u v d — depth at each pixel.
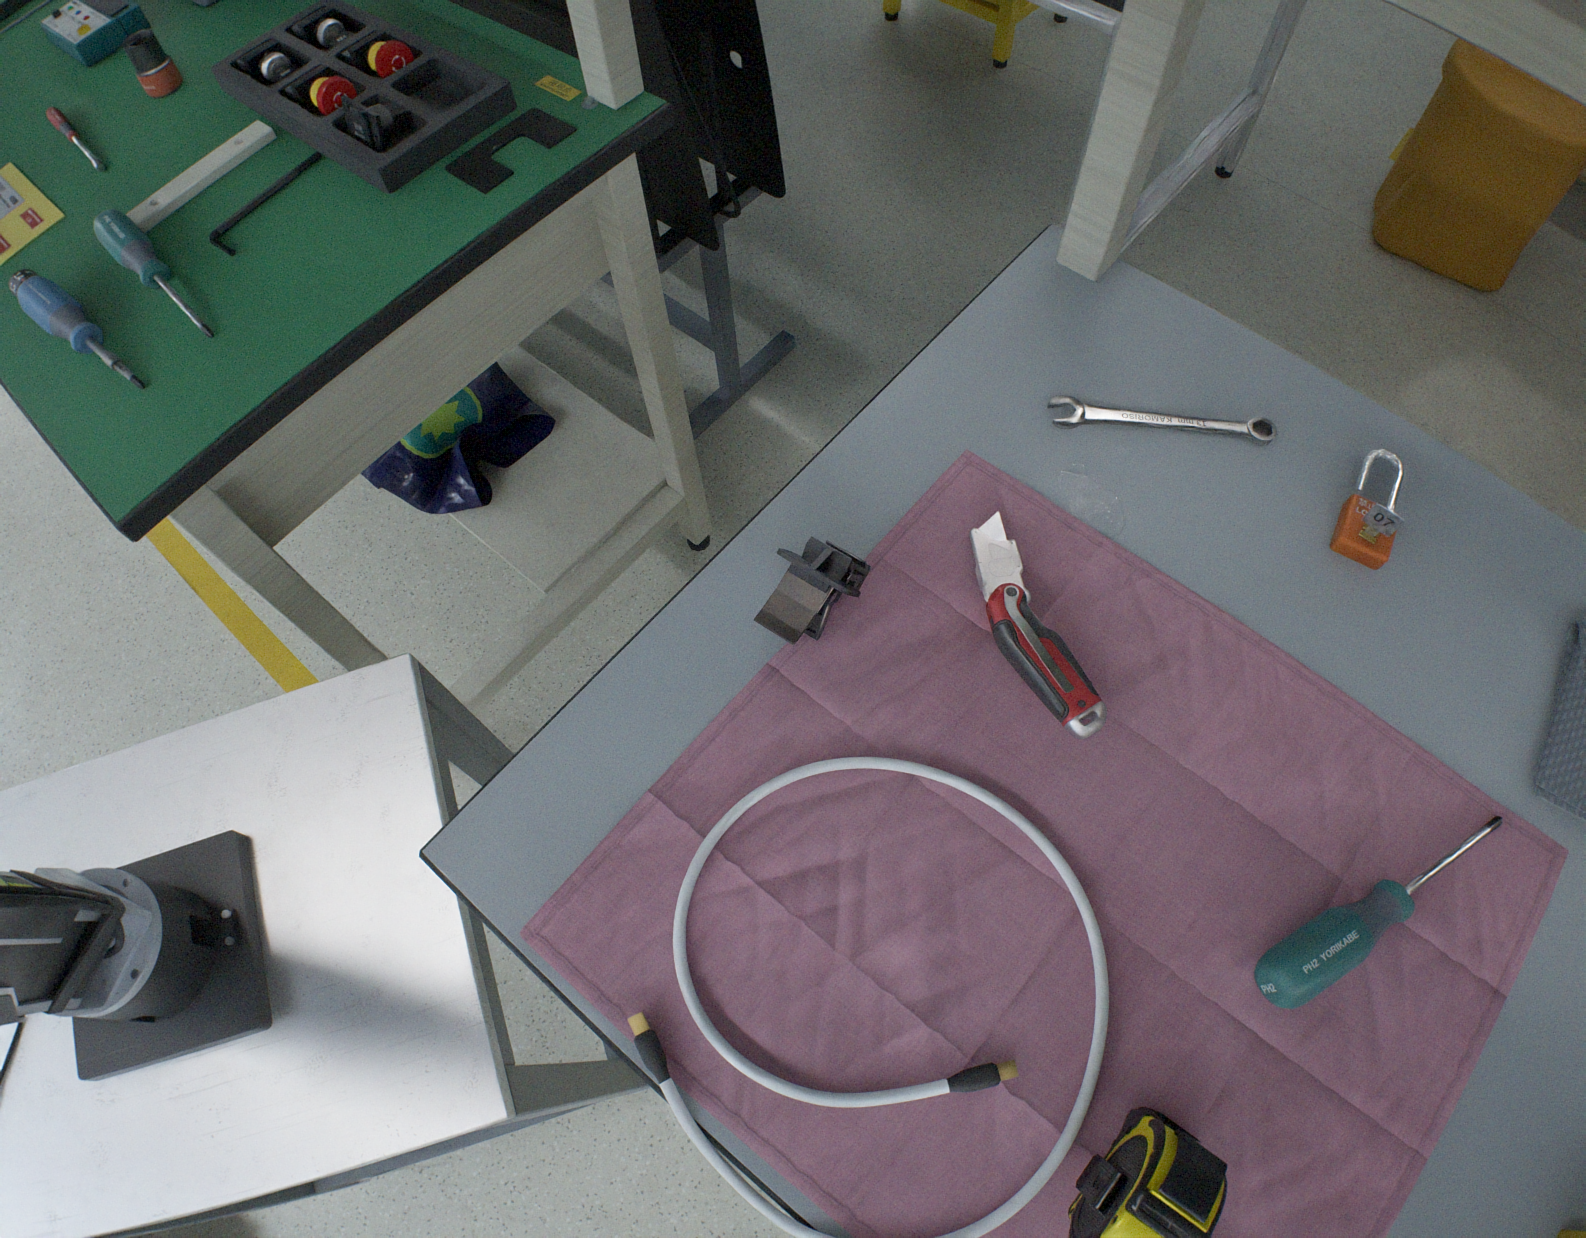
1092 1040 0.478
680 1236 1.086
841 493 0.642
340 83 0.785
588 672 1.431
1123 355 0.693
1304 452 0.650
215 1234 1.078
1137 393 0.676
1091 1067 0.469
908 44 2.153
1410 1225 0.430
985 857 0.527
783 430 1.632
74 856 0.623
